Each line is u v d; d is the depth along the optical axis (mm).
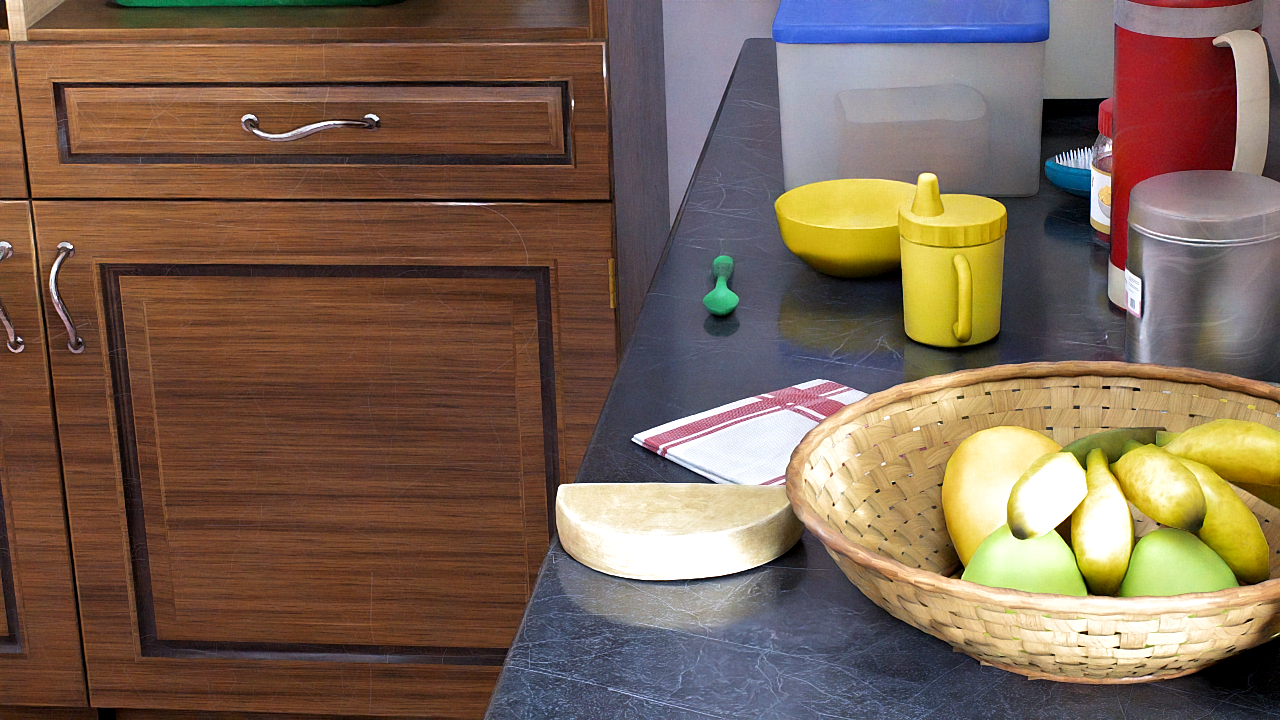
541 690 1430
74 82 2783
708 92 3150
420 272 2811
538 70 2715
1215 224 1716
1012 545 1414
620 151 2803
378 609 2942
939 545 1547
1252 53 1802
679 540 1532
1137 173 1870
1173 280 1738
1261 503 1543
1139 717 1380
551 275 2785
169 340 2866
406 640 2956
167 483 2923
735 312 1943
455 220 2780
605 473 1688
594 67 2707
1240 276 1727
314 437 2883
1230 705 1388
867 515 1534
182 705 3012
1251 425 1455
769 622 1493
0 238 2850
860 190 2065
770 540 1551
